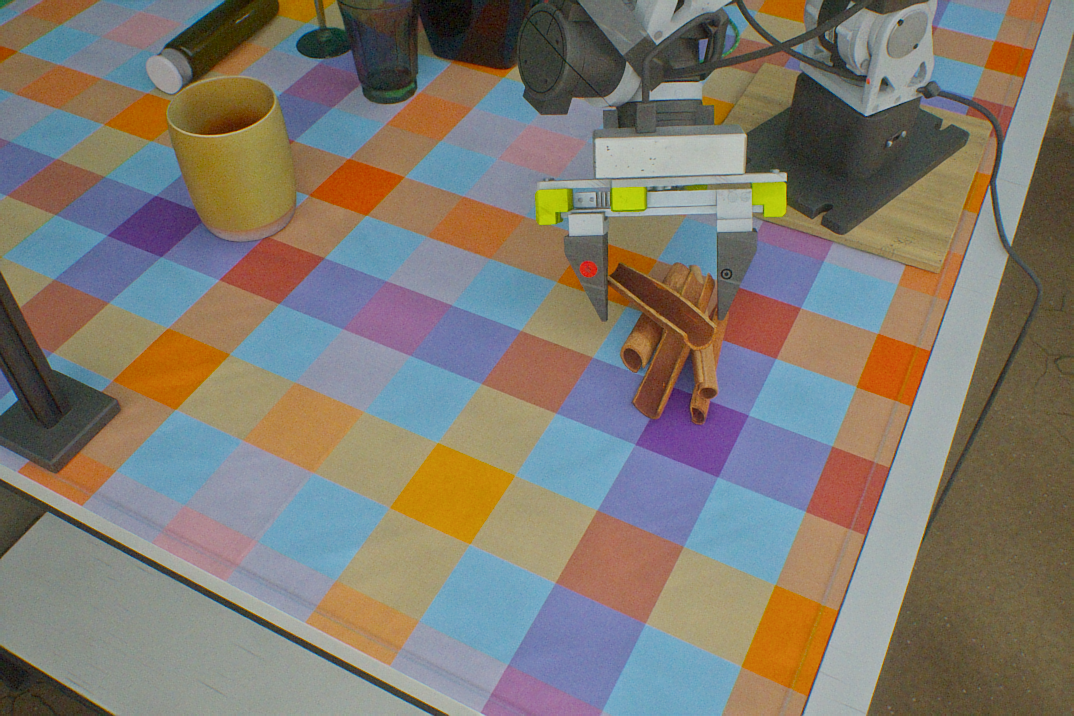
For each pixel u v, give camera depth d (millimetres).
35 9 1031
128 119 894
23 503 1511
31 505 1528
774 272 754
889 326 715
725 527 603
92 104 911
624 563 587
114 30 1000
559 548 594
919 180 813
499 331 714
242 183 731
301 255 769
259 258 767
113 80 937
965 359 697
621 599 571
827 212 772
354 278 751
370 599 572
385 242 779
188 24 1006
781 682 537
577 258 678
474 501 617
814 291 740
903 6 696
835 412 662
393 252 771
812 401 669
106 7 1032
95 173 841
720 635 556
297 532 602
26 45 983
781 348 701
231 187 731
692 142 596
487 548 594
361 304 733
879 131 767
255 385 681
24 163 852
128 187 828
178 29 999
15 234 789
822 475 628
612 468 633
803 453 640
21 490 690
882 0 685
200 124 770
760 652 548
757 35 984
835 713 528
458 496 619
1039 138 873
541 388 678
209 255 770
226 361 696
